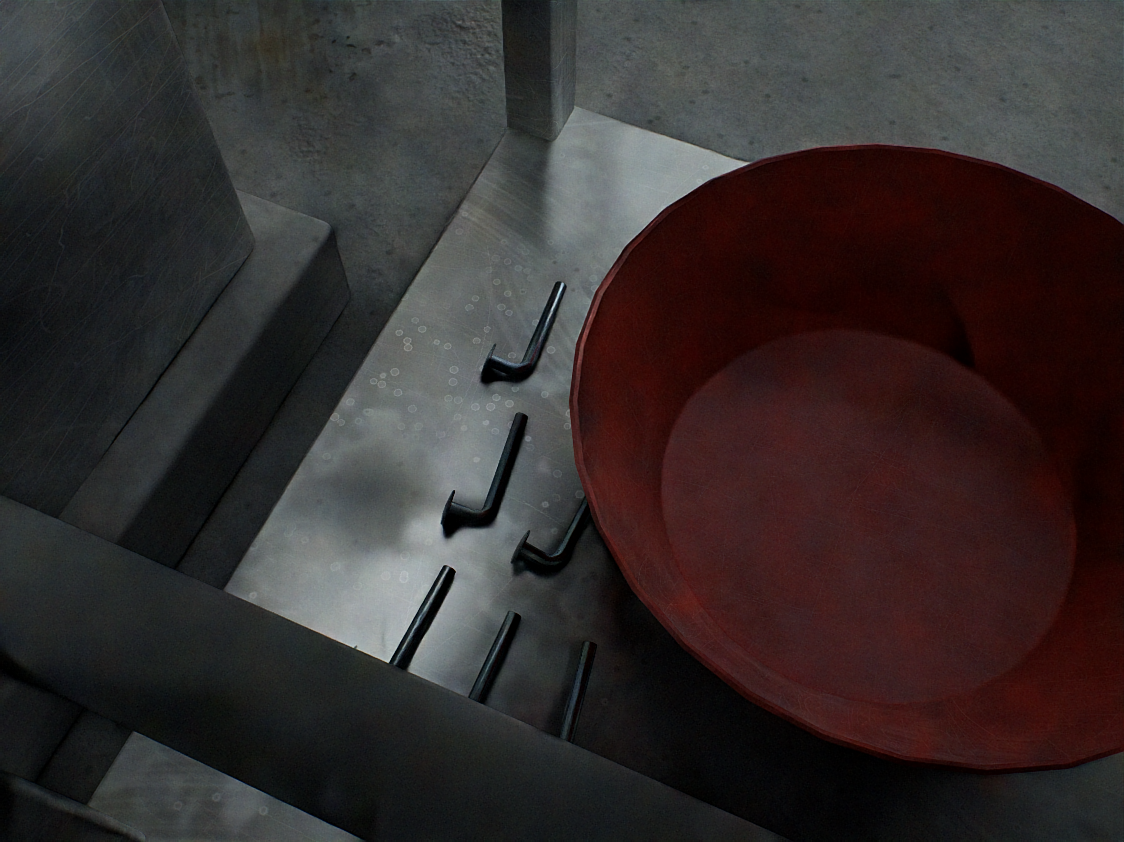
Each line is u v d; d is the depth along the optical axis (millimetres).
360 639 561
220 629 307
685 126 1006
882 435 621
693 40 1063
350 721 293
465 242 690
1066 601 570
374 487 604
